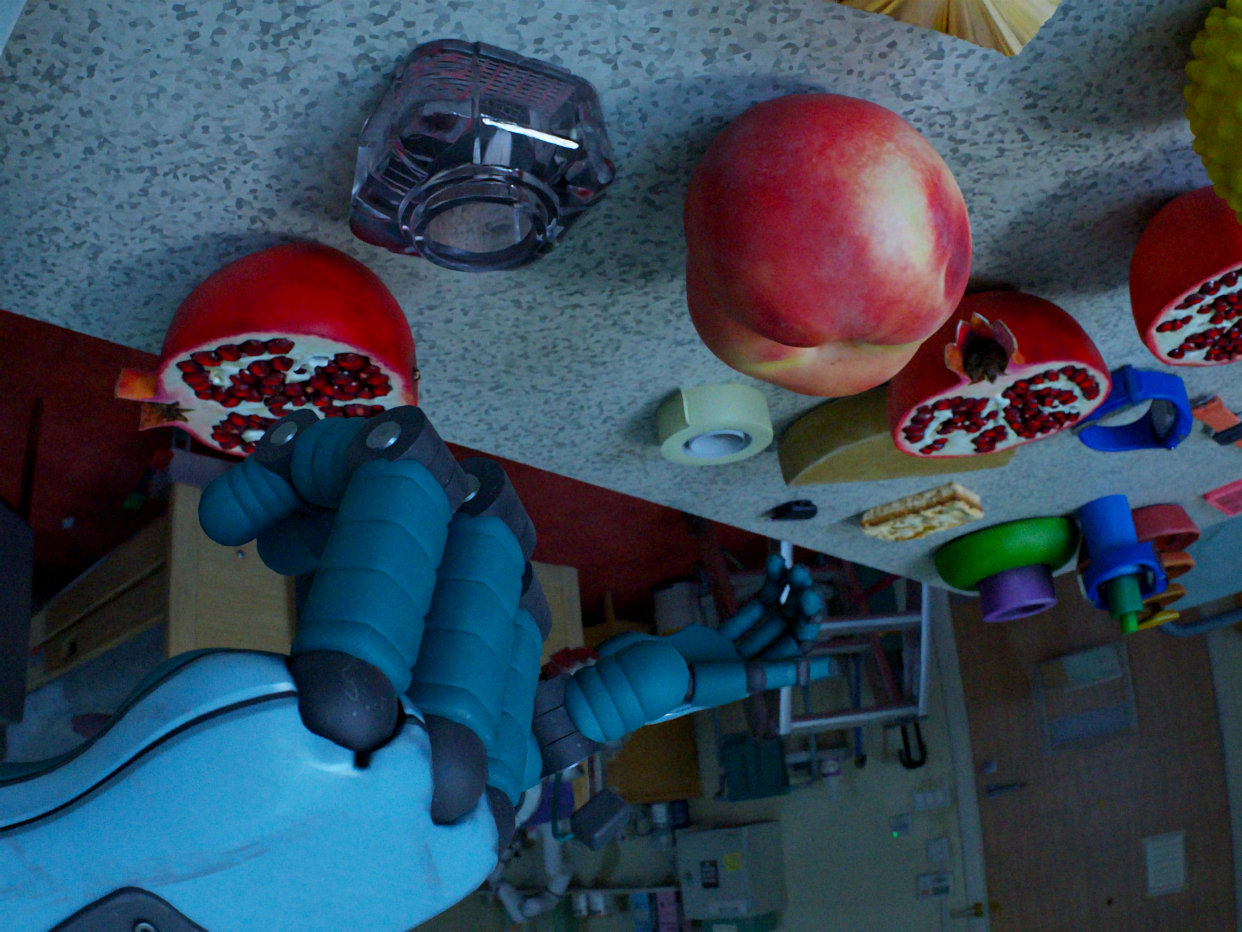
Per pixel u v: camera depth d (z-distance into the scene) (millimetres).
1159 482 670
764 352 262
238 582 1619
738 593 3373
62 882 88
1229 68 191
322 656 101
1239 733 2436
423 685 115
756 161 228
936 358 348
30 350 1646
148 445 2135
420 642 113
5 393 1786
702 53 242
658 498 588
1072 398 355
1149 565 646
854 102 235
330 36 220
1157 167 291
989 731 3081
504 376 417
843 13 228
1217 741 2496
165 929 92
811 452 472
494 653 124
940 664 3254
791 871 3481
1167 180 298
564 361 409
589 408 457
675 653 156
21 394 1803
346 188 283
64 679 2127
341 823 98
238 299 263
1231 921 2282
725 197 233
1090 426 478
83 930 88
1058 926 2710
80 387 1820
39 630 2191
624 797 3490
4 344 1605
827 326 235
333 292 271
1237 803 2379
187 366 270
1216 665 2548
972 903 2939
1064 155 288
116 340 345
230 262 310
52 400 1852
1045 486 645
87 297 314
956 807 3095
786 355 263
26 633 1668
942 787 3143
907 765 3133
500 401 440
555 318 374
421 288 343
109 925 89
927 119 271
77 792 92
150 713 94
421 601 114
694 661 536
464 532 132
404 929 116
